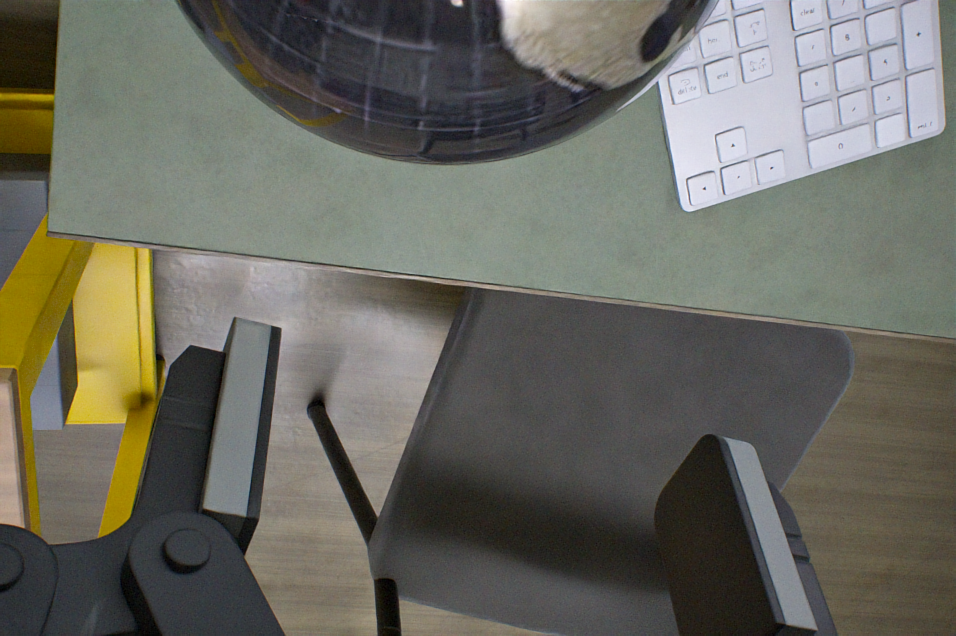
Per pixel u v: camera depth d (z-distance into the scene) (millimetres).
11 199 1018
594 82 321
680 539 175
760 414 1010
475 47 296
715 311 617
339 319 1390
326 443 1304
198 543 119
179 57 516
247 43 318
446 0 286
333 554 1522
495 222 573
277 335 153
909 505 1661
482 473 984
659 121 567
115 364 1204
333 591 1546
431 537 1001
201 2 319
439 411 954
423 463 970
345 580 1542
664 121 563
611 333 952
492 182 565
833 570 1685
